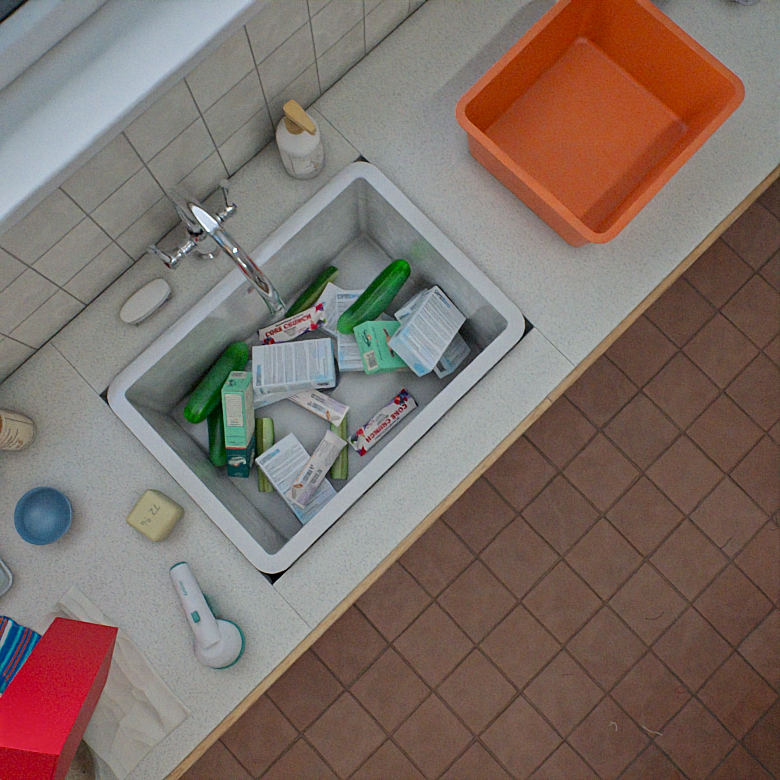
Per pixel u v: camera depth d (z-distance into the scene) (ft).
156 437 4.118
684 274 7.379
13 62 3.060
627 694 6.799
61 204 3.399
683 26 4.545
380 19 4.314
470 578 6.944
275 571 4.015
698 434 7.146
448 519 7.024
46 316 4.037
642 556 6.987
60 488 4.128
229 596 4.046
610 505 7.053
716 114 4.058
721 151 4.428
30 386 4.210
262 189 4.384
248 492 4.923
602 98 4.460
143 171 3.687
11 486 4.129
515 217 4.364
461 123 3.976
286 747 6.724
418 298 4.816
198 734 3.943
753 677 6.824
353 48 4.334
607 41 4.420
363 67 4.499
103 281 4.211
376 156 4.416
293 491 4.703
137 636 4.014
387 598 6.914
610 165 4.399
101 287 4.245
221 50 3.422
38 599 4.041
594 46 4.504
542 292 4.299
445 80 4.488
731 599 6.923
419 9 4.556
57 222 3.479
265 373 4.768
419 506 4.120
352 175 4.343
